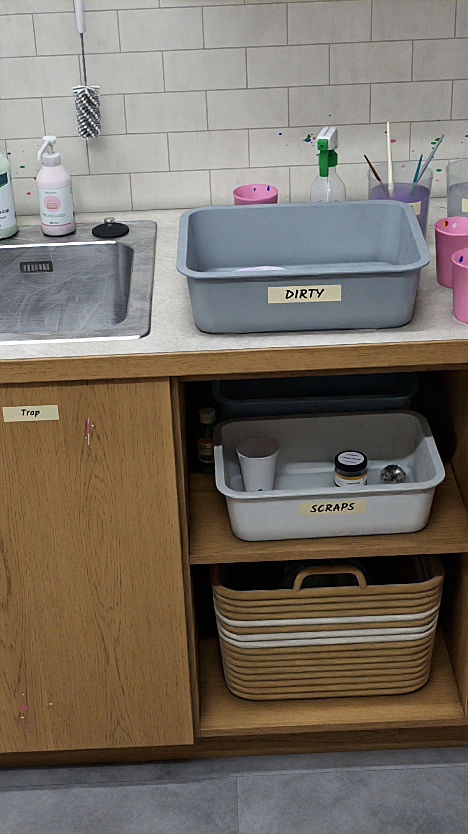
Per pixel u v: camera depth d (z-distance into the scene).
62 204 2.378
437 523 2.272
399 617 2.348
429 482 2.183
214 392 2.441
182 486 2.144
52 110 2.420
